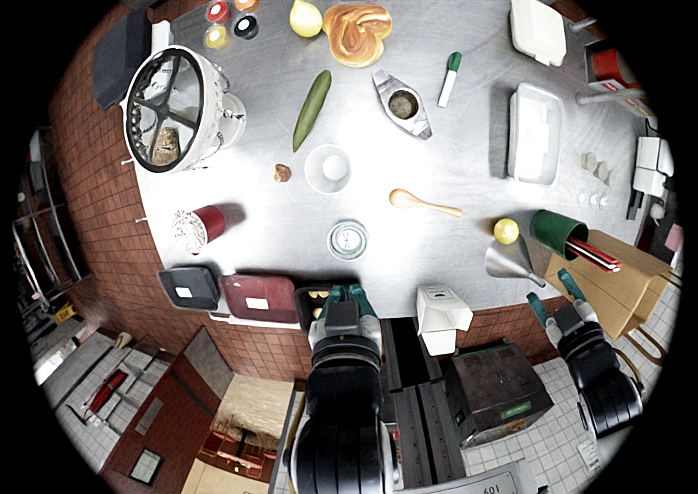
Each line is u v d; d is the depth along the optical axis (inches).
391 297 20.92
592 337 5.18
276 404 99.68
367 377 5.40
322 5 10.14
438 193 16.38
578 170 13.71
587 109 10.75
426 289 19.32
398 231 17.97
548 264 18.54
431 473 14.33
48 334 67.44
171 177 16.44
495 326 66.92
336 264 19.60
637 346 6.81
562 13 19.70
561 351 6.48
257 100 13.75
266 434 132.88
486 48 10.64
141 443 28.81
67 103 31.20
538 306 9.47
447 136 14.38
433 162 15.36
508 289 20.12
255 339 74.12
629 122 9.44
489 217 16.89
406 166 15.66
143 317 78.55
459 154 14.88
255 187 16.85
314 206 17.40
